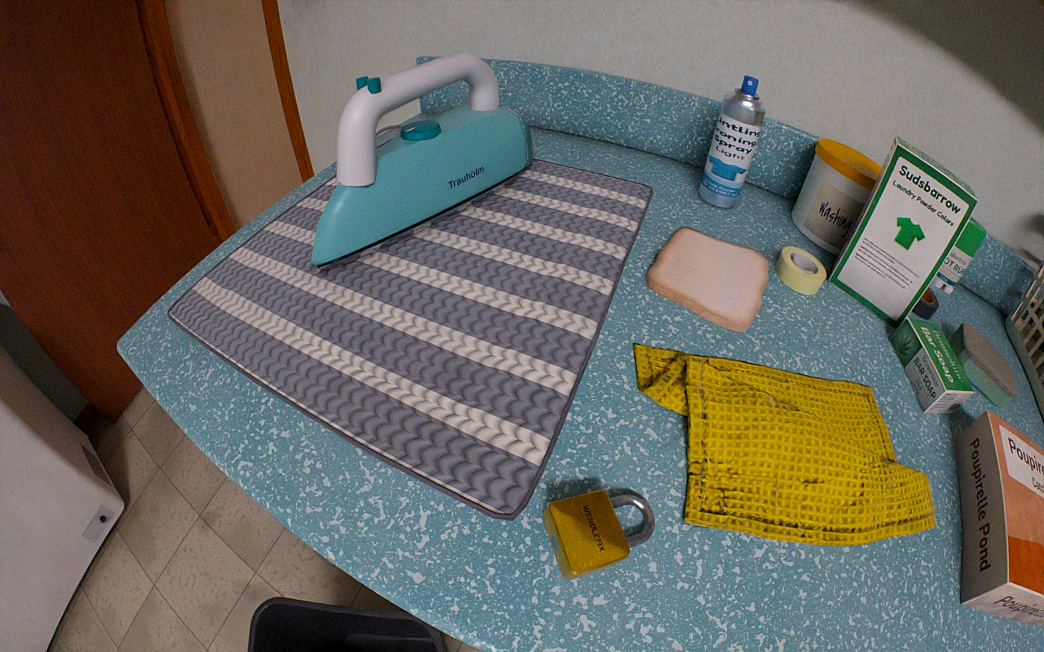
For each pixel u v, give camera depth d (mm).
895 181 257
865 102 364
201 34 1079
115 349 1079
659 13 424
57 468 609
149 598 729
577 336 295
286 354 277
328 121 785
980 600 116
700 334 306
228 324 295
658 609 175
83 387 942
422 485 221
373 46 617
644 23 443
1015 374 273
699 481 219
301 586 873
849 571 174
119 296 1059
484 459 229
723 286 333
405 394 258
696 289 328
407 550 195
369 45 618
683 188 475
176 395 247
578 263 355
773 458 218
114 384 1091
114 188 918
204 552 879
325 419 242
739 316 308
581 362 281
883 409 254
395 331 295
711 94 472
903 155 239
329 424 239
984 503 155
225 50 1230
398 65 631
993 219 323
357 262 350
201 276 344
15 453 461
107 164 855
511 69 538
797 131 423
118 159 893
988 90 228
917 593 150
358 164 305
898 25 268
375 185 330
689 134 498
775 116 447
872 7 275
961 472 198
